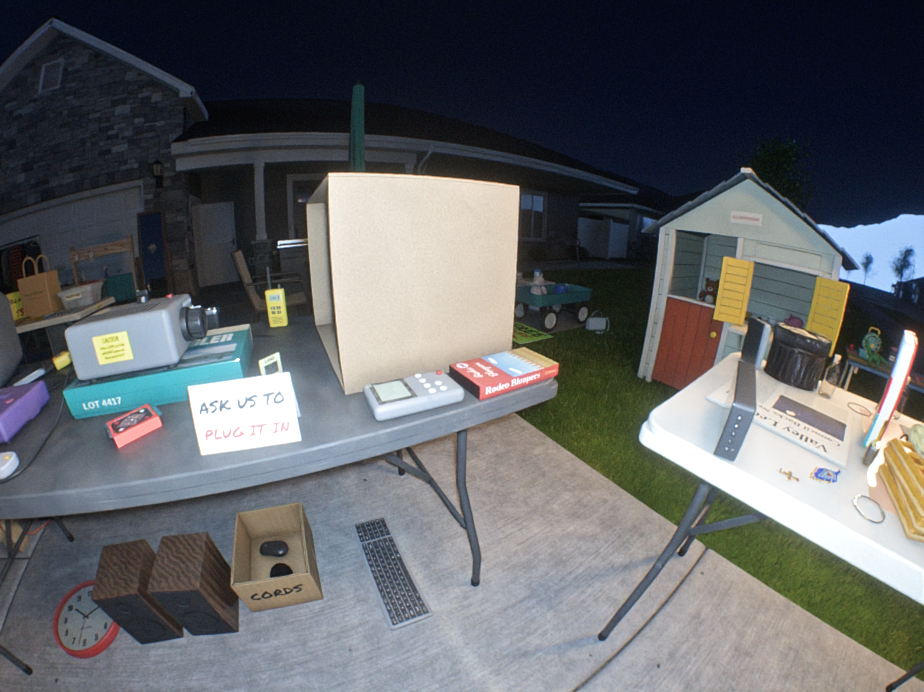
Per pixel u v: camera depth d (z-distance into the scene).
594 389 2.120
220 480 0.336
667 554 0.562
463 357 0.644
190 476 0.313
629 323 3.636
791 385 0.510
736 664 0.435
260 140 4.678
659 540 0.940
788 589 0.578
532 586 0.837
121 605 0.389
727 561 0.777
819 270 1.080
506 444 1.571
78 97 2.707
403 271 0.530
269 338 0.809
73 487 0.223
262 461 0.363
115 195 4.110
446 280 0.576
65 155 2.976
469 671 0.583
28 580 0.342
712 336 1.688
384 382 0.532
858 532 0.167
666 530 0.977
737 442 0.329
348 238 0.468
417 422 0.472
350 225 0.464
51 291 1.222
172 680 0.372
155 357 0.424
